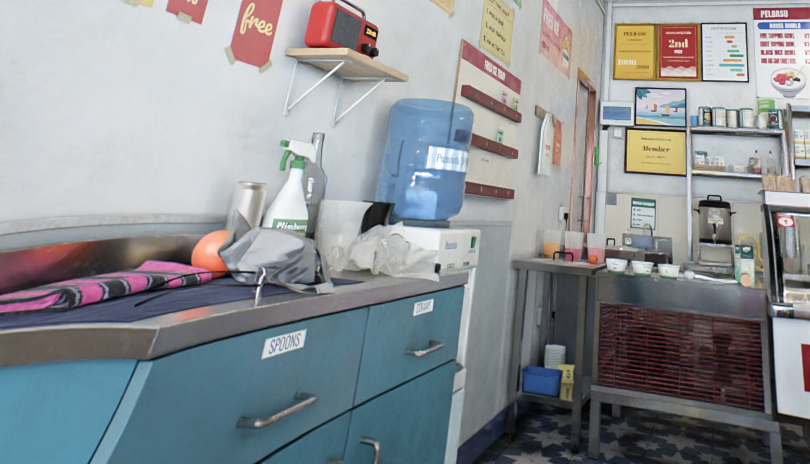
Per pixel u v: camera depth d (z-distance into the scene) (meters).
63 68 1.005
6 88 0.941
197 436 0.757
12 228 0.952
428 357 1.311
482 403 2.657
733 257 4.364
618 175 5.153
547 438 2.862
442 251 1.619
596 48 5.306
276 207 1.308
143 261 1.108
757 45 5.228
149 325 0.703
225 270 0.945
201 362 0.752
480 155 2.664
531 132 3.425
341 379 1.015
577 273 2.940
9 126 0.945
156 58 1.161
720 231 4.462
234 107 1.345
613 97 5.402
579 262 3.084
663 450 2.840
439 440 1.354
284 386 0.886
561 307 3.573
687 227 4.864
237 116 1.353
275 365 0.869
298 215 1.337
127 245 1.080
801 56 5.101
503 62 2.998
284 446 0.899
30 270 0.959
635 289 2.860
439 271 1.462
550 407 3.319
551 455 2.671
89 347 0.710
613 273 2.909
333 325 0.997
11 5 0.945
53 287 0.869
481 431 2.628
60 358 0.714
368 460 1.091
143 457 0.702
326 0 1.664
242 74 1.370
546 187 3.696
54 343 0.723
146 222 1.131
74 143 1.020
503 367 2.924
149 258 1.118
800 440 3.185
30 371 0.729
